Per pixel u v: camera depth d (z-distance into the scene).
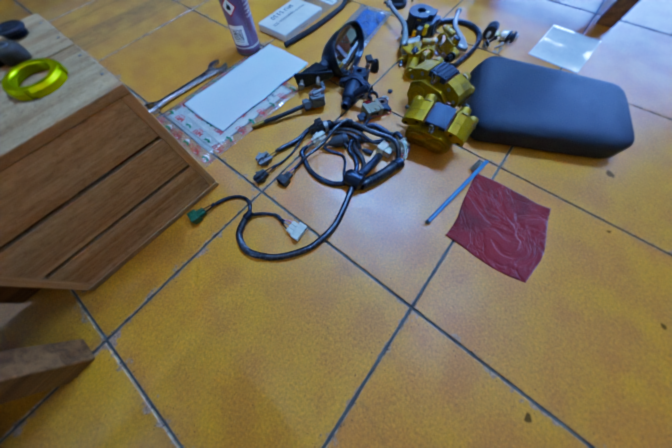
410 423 0.279
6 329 0.339
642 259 0.347
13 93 0.219
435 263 0.356
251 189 0.423
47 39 0.268
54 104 0.222
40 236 0.258
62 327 0.338
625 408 0.277
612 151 0.392
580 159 0.424
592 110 0.407
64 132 0.221
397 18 0.578
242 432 0.281
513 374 0.295
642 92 0.487
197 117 0.498
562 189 0.400
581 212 0.382
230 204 0.412
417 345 0.312
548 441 0.268
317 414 0.285
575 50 0.548
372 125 0.460
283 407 0.290
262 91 0.517
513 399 0.285
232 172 0.440
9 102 0.225
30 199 0.232
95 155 0.252
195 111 0.498
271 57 0.571
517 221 0.378
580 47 0.553
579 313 0.321
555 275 0.342
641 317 0.316
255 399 0.294
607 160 0.421
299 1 0.653
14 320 0.344
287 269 0.360
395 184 0.416
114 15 0.692
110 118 0.242
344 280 0.350
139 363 0.315
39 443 0.284
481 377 0.295
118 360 0.319
